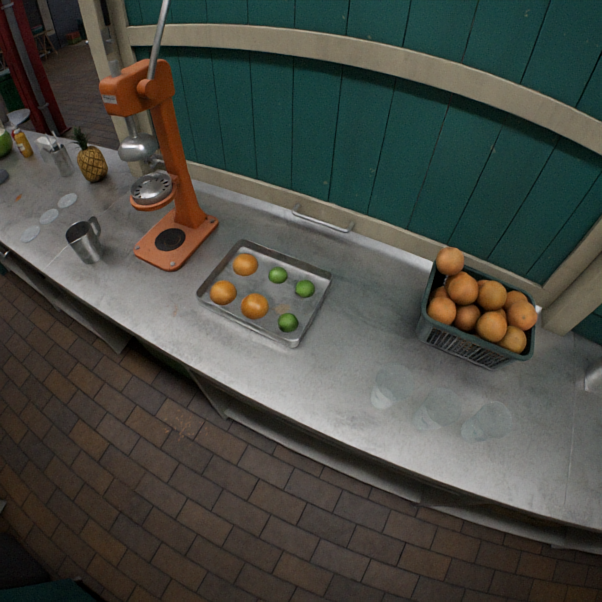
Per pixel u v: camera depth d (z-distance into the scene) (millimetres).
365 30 555
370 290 902
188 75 806
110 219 1038
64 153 1132
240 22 635
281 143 871
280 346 792
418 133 683
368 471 1337
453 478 615
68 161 1168
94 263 921
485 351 709
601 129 460
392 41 552
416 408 711
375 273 938
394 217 896
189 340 789
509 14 413
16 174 1235
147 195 785
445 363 779
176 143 783
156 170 1211
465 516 1205
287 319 802
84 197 1113
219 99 834
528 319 662
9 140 1325
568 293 750
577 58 405
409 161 748
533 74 472
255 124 856
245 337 802
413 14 493
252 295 832
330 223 1005
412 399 723
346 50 593
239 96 803
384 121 698
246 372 749
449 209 794
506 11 412
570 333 838
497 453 644
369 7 515
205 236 980
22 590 647
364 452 658
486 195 715
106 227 1015
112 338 1615
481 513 1208
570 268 715
